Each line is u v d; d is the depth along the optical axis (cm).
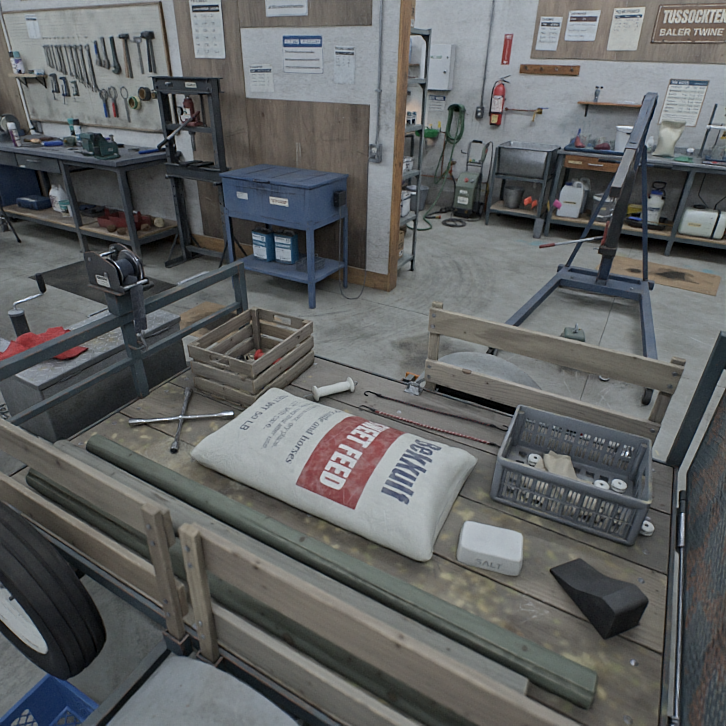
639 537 141.9
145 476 152.9
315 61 362.6
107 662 157.2
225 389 191.0
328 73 362.2
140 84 447.0
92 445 163.3
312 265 369.1
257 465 149.9
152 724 93.8
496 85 580.0
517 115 583.0
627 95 524.3
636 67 510.4
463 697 75.3
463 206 616.6
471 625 111.6
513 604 123.6
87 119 498.9
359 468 144.1
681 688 106.2
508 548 130.9
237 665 109.5
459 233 565.3
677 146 522.3
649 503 130.0
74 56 471.0
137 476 155.0
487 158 619.8
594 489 134.7
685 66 491.3
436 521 138.1
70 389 167.6
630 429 168.0
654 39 492.8
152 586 114.8
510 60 562.3
